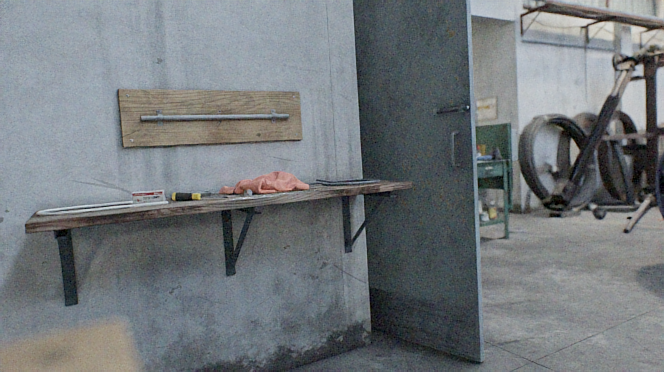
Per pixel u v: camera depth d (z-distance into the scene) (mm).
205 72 1874
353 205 2253
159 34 1781
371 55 2322
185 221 1851
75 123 1648
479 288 2023
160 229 1804
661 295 2775
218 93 1885
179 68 1822
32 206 1590
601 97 7087
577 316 2530
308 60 2106
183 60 1829
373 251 2436
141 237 1770
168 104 1788
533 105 6284
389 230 2344
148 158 1774
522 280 3246
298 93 2066
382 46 2267
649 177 6506
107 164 1703
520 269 3528
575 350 2126
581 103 6833
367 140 2394
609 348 2125
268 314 2044
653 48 6468
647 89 6429
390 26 2221
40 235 1604
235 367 1975
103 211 1418
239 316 1977
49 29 1600
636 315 2493
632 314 2510
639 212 5181
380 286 2424
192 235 1867
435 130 2095
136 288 1766
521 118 6167
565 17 6580
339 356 2216
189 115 1816
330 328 2208
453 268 2094
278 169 2048
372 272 2455
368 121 2377
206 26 1870
